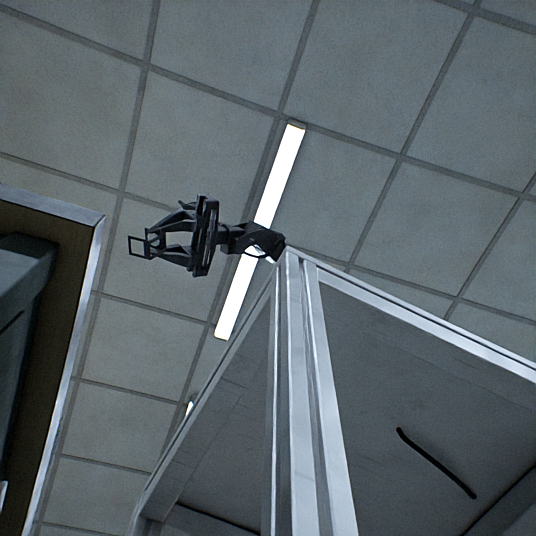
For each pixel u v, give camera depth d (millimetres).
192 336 2716
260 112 2182
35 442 645
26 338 548
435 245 2446
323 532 266
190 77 2128
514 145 2232
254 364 587
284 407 336
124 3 2021
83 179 2330
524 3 2003
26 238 510
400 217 2385
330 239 2443
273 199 2289
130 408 2944
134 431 3020
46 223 514
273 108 2174
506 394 595
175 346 2747
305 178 2308
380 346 617
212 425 629
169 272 2543
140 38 2071
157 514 697
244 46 2072
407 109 2168
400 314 567
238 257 2497
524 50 2071
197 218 805
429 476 708
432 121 2189
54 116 2216
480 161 2263
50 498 3257
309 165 2281
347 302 546
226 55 2088
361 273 2523
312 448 304
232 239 872
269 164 2282
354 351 621
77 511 3307
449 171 2279
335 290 540
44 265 497
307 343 419
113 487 3219
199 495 736
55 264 530
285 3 2005
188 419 670
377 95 2145
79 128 2234
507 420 661
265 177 2310
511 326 2640
